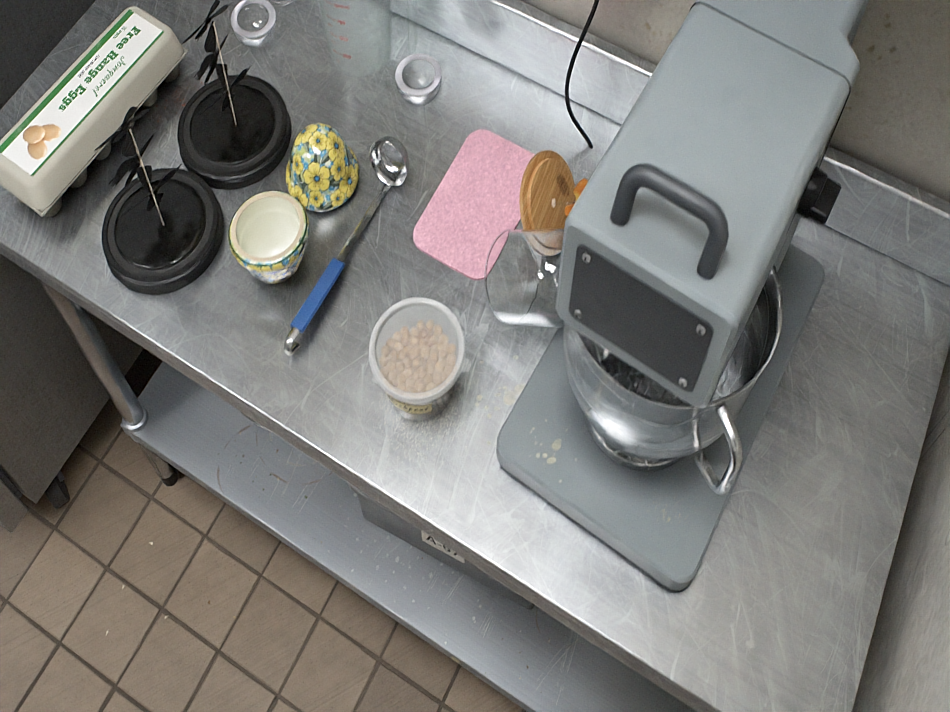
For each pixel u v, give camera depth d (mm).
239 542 2031
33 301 1715
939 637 909
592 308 802
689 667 1015
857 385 1162
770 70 806
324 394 1161
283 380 1170
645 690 1645
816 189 809
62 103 1274
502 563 1067
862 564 1063
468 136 1334
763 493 1101
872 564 1063
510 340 1193
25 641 1943
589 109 1358
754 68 808
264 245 1236
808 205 815
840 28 828
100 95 1280
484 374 1172
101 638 1944
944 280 1218
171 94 1376
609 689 1646
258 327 1203
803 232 1262
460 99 1368
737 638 1028
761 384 1118
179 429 1869
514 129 1343
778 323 911
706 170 760
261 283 1232
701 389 784
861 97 1131
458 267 1238
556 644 1680
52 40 1539
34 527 2050
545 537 1079
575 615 1040
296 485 1816
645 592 1051
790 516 1088
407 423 1143
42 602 1977
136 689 1899
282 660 1922
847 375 1168
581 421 1098
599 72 1297
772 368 1127
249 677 1907
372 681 1903
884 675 1038
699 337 736
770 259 737
